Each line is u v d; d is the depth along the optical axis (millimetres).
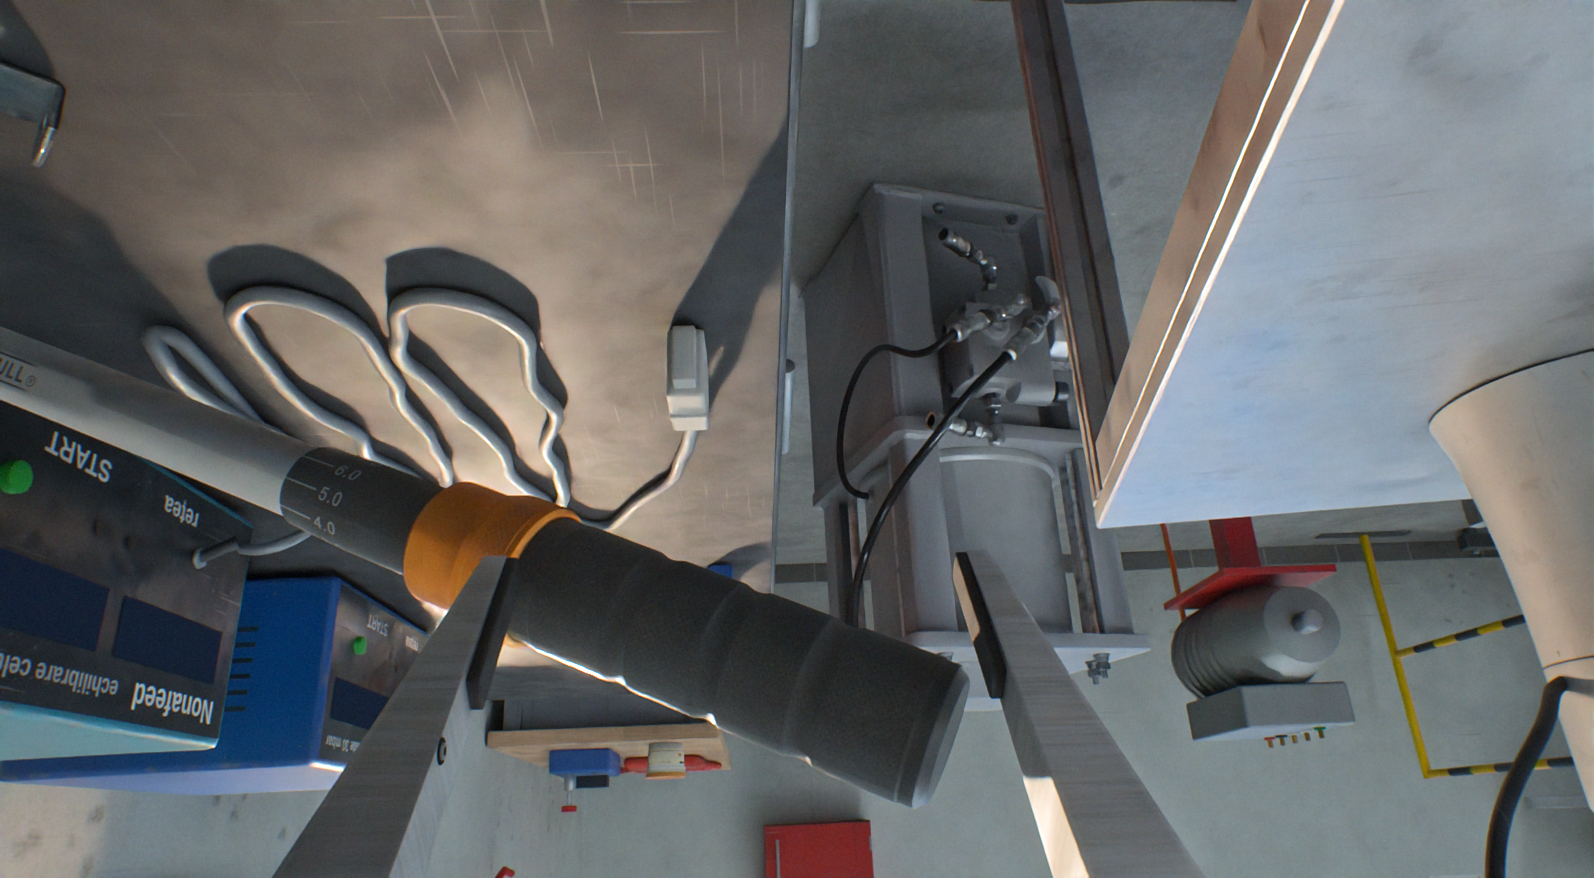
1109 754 139
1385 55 299
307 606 848
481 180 377
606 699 2651
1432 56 300
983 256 1835
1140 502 704
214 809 1289
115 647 555
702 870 3926
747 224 413
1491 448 537
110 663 551
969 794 4073
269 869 1429
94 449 542
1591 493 496
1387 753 4202
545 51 317
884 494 1824
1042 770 139
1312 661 2334
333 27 304
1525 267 421
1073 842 126
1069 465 1817
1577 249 409
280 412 561
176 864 1204
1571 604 500
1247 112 362
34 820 973
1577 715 498
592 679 1484
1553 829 4116
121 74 318
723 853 3952
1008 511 1740
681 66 327
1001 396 1751
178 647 615
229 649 676
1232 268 411
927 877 3949
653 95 339
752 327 495
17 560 483
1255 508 731
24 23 297
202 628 642
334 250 415
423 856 131
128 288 434
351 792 129
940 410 1733
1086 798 132
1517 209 380
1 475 473
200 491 651
